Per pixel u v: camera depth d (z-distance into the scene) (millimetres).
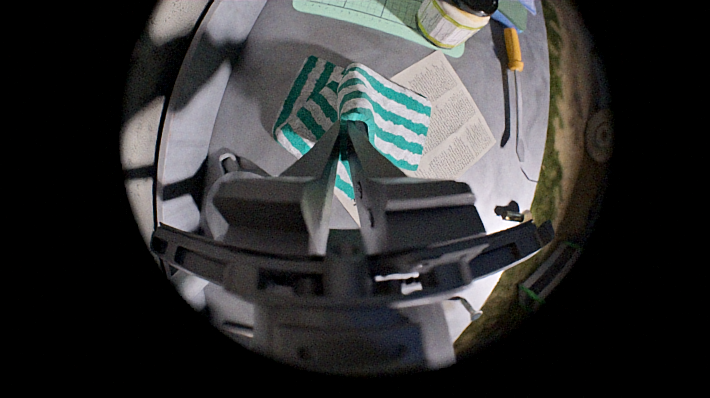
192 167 181
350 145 105
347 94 145
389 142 207
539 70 269
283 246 52
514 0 235
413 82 240
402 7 242
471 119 247
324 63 226
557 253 1102
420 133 230
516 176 253
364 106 132
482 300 241
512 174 252
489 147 246
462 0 150
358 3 236
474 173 245
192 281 72
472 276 55
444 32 203
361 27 237
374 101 203
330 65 227
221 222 151
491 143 247
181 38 139
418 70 242
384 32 240
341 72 228
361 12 236
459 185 54
